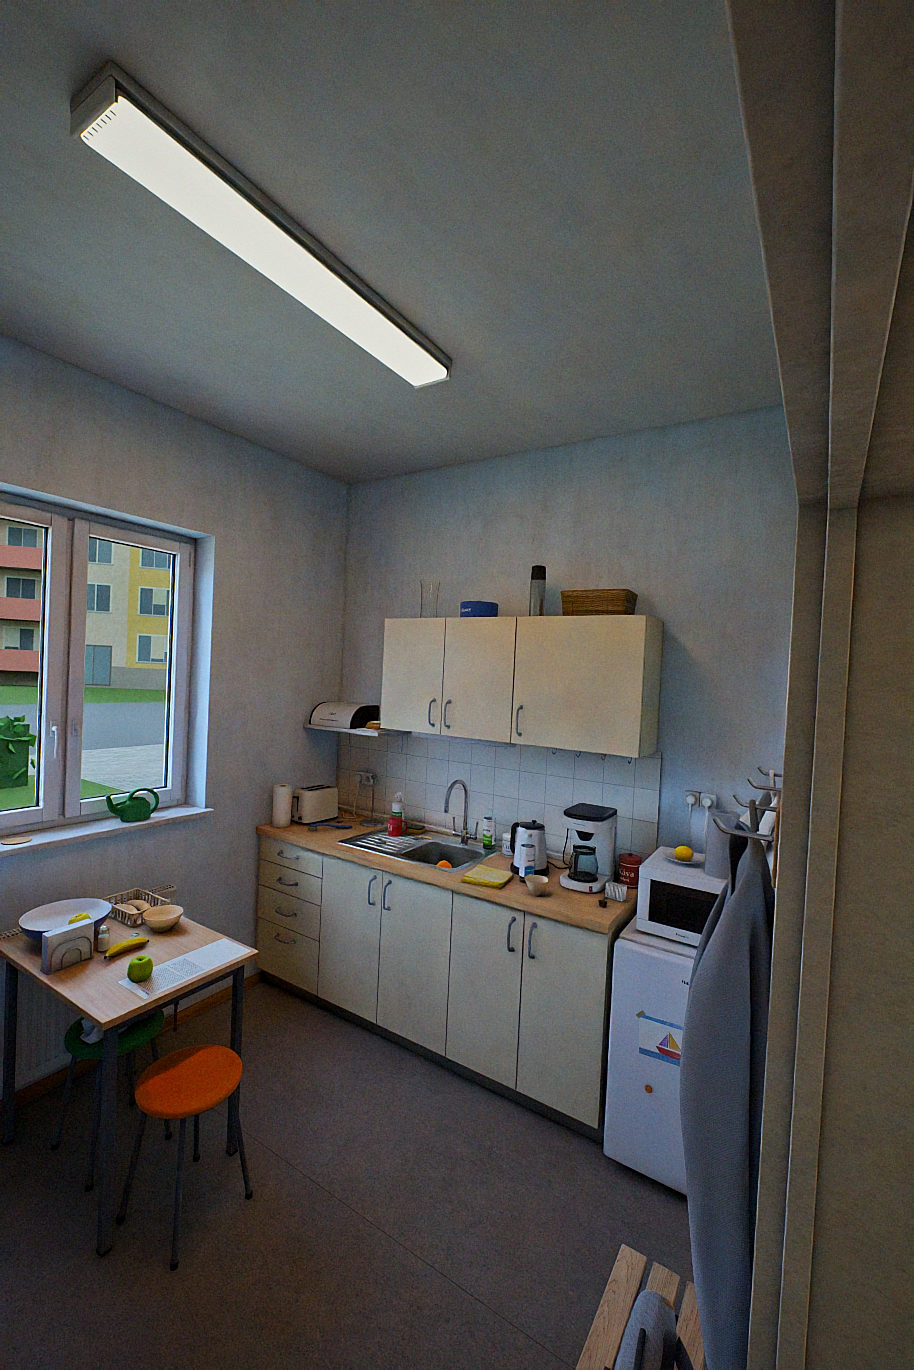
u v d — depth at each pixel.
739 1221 0.797
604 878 2.524
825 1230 0.583
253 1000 3.094
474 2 1.012
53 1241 1.767
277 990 3.200
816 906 0.581
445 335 2.025
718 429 2.537
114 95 1.148
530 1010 2.335
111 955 2.011
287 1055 2.669
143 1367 1.461
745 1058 0.821
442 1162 2.123
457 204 1.455
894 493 0.551
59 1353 1.481
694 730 2.581
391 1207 1.935
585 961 2.213
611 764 2.774
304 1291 1.660
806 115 0.191
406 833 3.224
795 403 0.386
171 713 2.945
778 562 2.408
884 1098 0.558
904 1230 0.549
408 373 2.149
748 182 1.351
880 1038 0.560
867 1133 0.565
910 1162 0.547
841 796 0.579
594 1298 1.677
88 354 2.259
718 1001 0.837
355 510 3.687
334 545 3.632
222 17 1.054
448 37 1.071
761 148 0.204
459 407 2.570
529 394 2.422
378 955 2.766
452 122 1.237
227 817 3.071
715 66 1.099
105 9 1.048
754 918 0.862
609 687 2.466
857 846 0.572
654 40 1.059
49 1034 2.308
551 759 2.940
